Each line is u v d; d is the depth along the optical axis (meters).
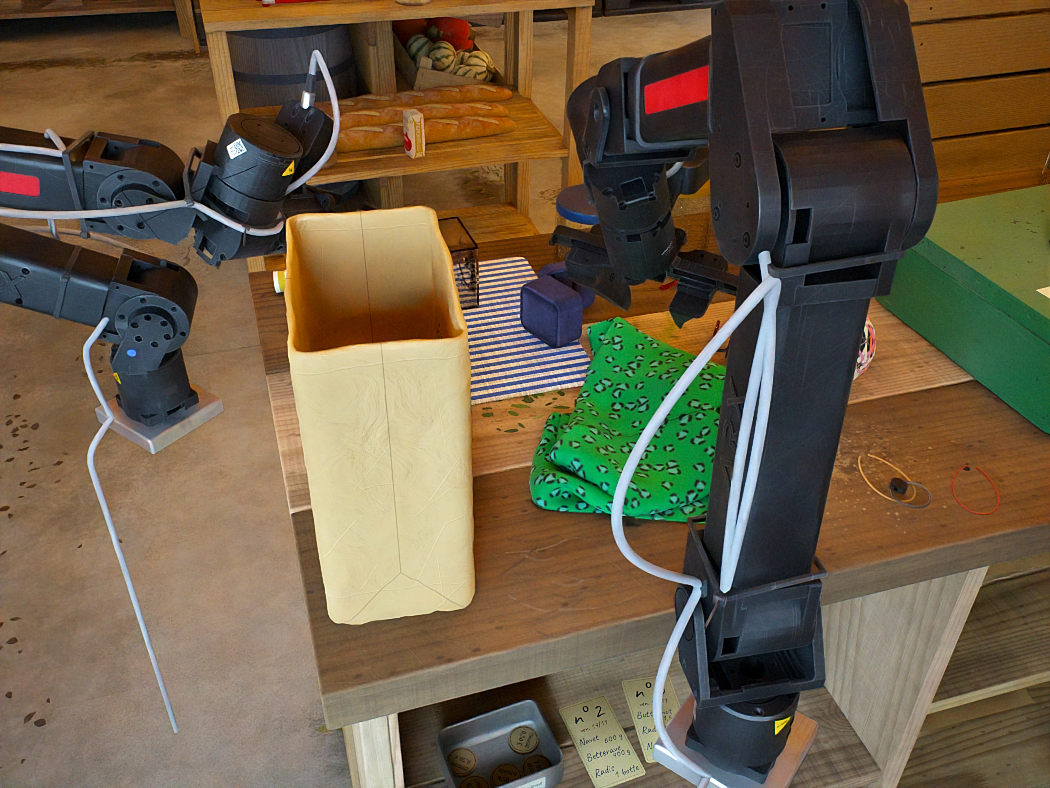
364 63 2.765
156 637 1.847
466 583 0.732
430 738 1.115
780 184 0.434
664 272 0.818
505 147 2.424
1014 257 0.989
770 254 0.451
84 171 0.763
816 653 0.595
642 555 0.799
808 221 0.433
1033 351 0.920
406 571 0.714
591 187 0.734
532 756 1.090
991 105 2.933
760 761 0.617
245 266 2.971
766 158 0.426
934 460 0.902
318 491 0.652
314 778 1.621
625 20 5.068
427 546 0.703
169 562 1.999
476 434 0.921
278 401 0.957
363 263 0.763
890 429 0.937
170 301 0.831
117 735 1.682
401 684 0.706
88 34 4.705
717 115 0.458
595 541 0.811
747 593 0.543
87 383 2.483
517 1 2.161
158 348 0.846
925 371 1.016
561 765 1.049
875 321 1.092
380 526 0.683
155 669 1.041
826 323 0.469
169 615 1.890
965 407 0.967
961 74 2.836
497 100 2.663
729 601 0.553
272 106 2.613
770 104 0.430
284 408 0.948
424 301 0.797
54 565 1.989
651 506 0.818
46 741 1.672
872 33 0.443
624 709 1.150
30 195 0.766
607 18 5.091
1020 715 1.321
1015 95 2.939
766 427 0.466
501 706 1.150
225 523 2.090
